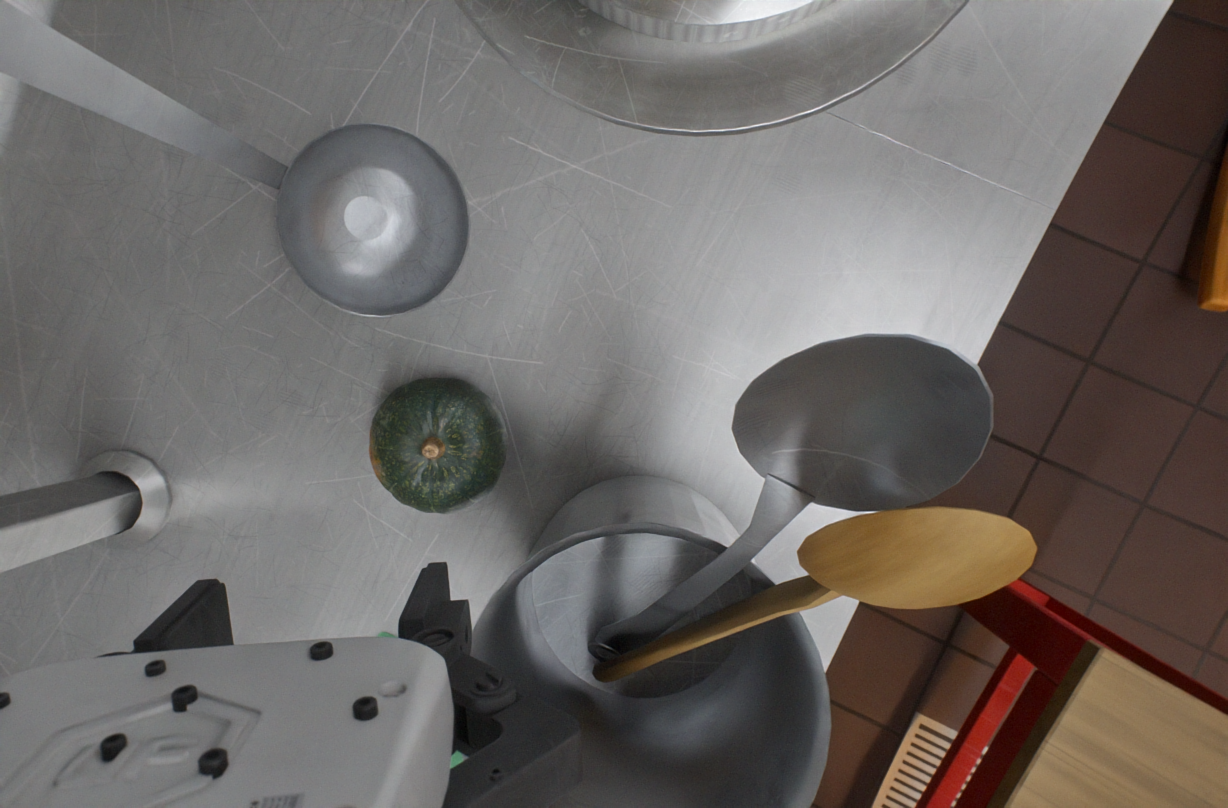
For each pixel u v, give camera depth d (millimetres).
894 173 476
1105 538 1366
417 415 449
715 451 488
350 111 493
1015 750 504
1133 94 1337
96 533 474
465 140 490
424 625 232
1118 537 1365
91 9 500
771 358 484
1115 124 1340
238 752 158
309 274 425
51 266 508
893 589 242
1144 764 480
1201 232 1339
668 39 477
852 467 273
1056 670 503
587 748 424
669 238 485
